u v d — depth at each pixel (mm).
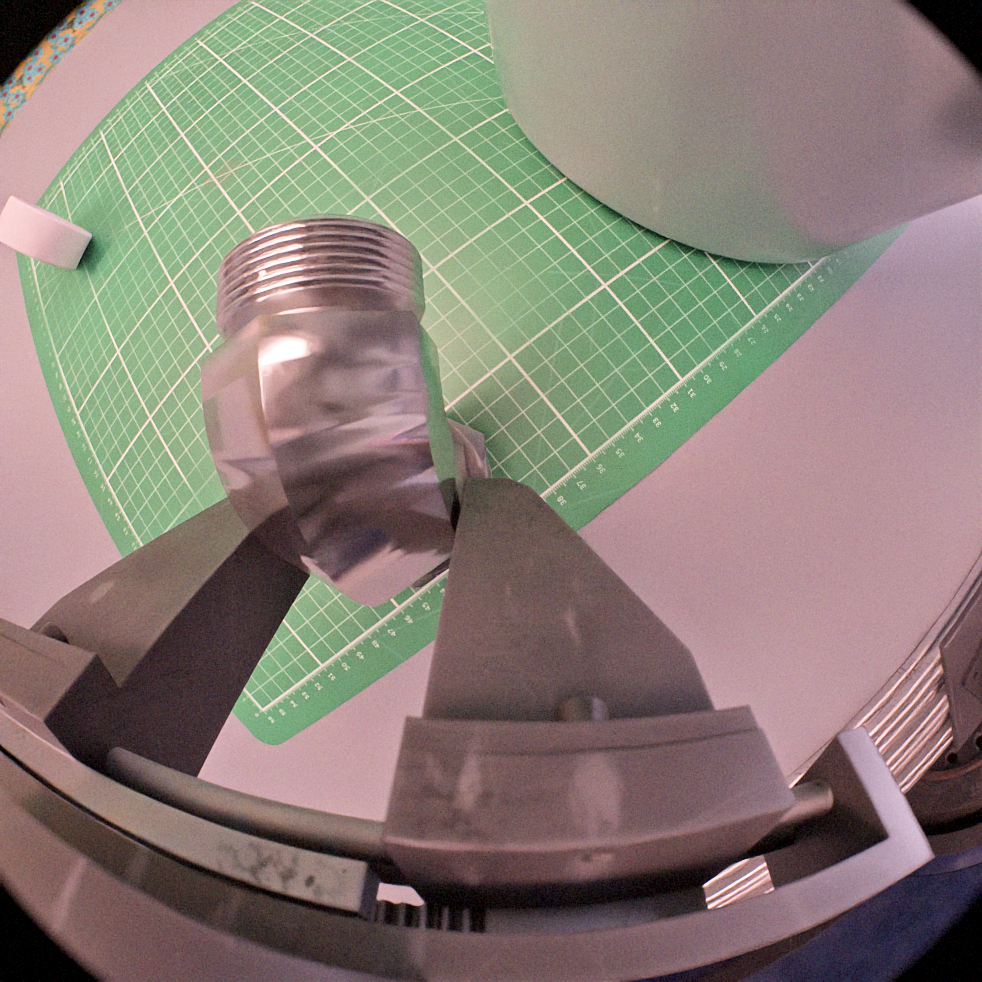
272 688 181
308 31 153
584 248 162
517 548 76
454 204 162
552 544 77
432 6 151
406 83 157
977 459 163
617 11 56
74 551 184
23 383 178
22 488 184
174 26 153
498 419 169
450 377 168
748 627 175
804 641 174
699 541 173
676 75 67
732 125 74
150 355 171
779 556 172
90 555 184
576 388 167
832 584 172
